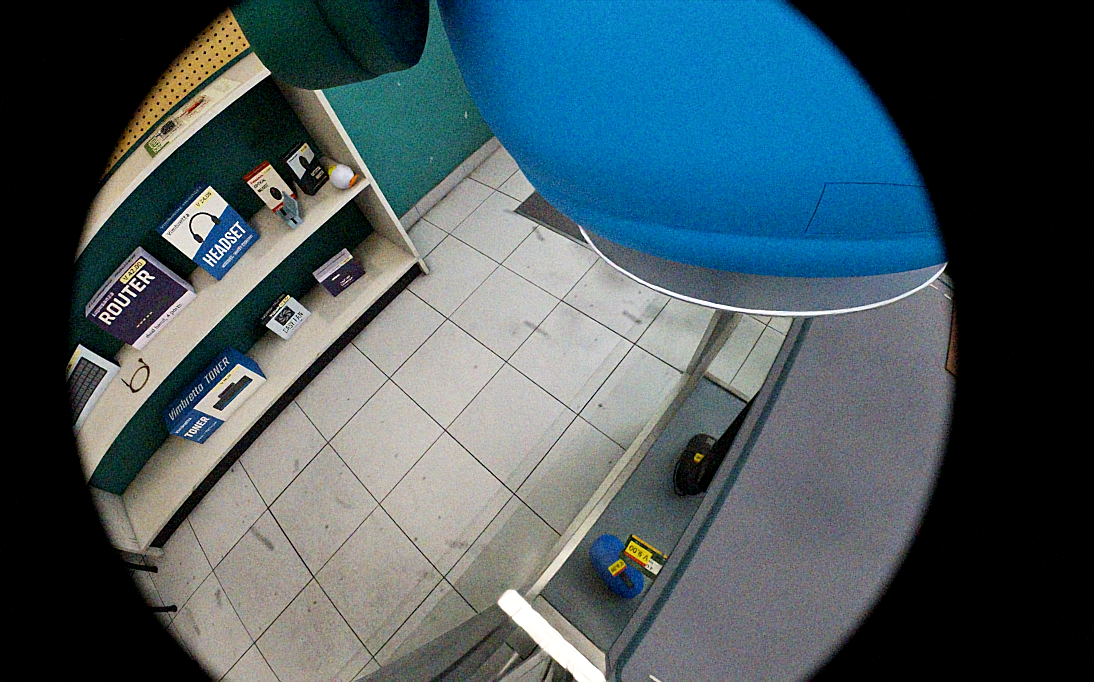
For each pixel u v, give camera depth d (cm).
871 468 13.6
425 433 123.9
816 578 12.4
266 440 134.4
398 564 107.3
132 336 96.7
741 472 14.7
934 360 14.6
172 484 121.3
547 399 121.1
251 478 128.6
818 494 13.7
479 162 178.1
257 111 101.3
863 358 15.5
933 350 14.8
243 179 109.0
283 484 125.3
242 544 118.2
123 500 122.5
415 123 143.2
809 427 14.8
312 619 103.9
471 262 152.7
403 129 140.9
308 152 106.8
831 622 11.5
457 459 118.1
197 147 94.4
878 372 15.1
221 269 104.7
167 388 122.8
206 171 99.7
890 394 14.6
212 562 117.0
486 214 163.1
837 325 16.4
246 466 131.2
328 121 96.6
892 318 15.9
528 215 157.7
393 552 109.1
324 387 139.6
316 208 110.8
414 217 167.6
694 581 13.3
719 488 15.3
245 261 107.0
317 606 105.5
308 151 106.7
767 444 14.9
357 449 126.0
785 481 14.2
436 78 138.4
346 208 141.8
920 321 15.5
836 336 16.2
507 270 147.4
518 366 128.2
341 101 118.1
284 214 111.4
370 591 105.1
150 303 96.0
